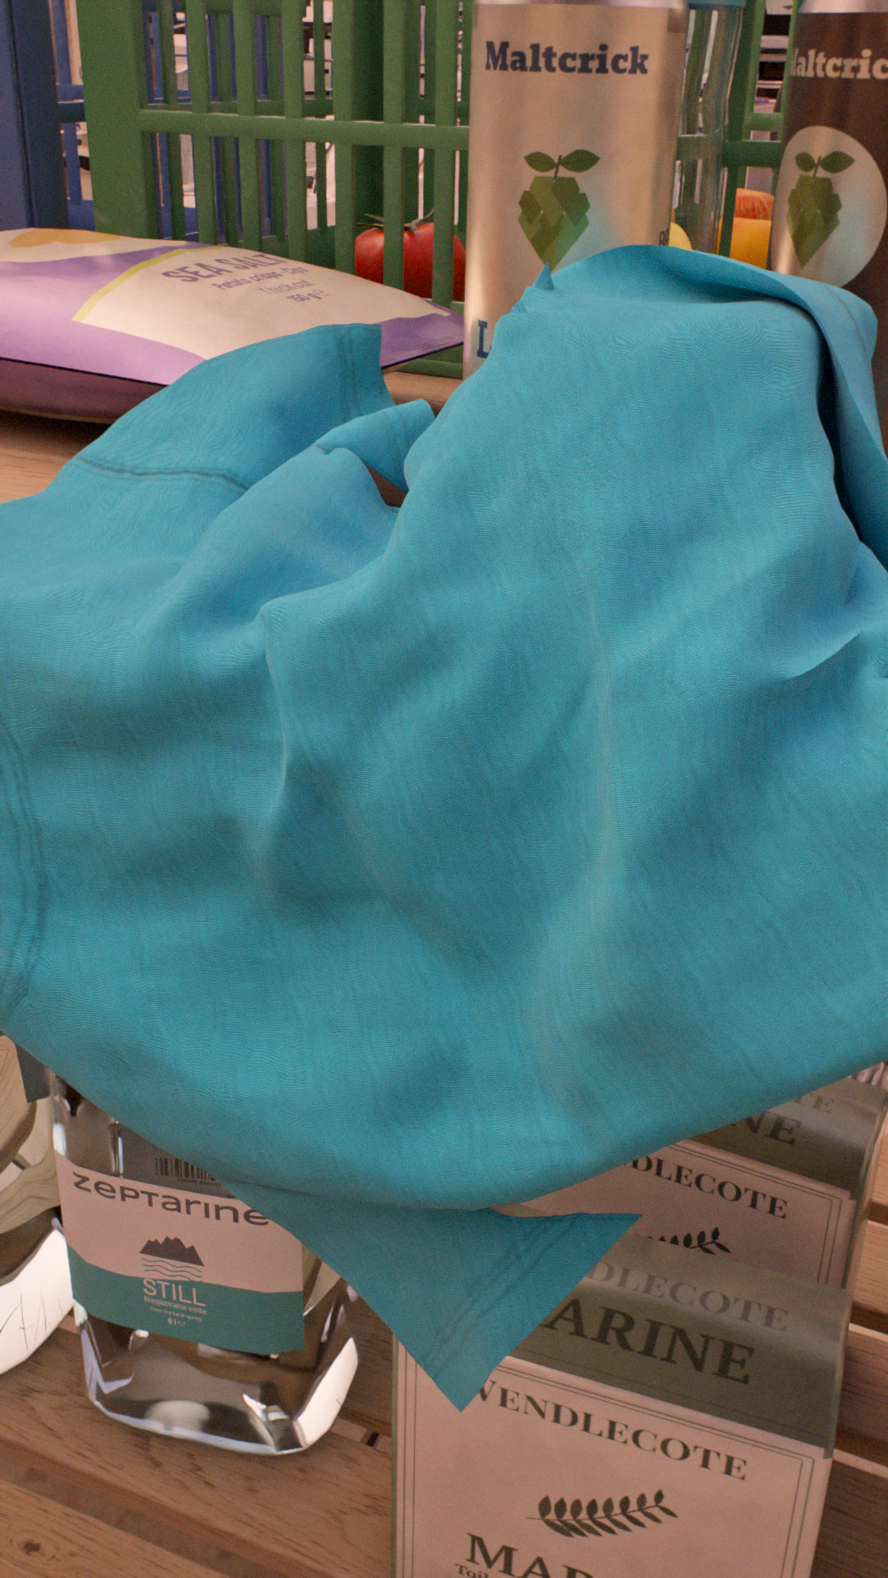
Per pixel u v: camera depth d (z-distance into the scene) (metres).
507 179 0.450
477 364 0.484
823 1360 0.683
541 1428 0.689
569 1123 0.364
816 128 0.460
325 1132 0.393
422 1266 0.445
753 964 0.332
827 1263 0.807
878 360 0.478
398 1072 0.383
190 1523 0.832
